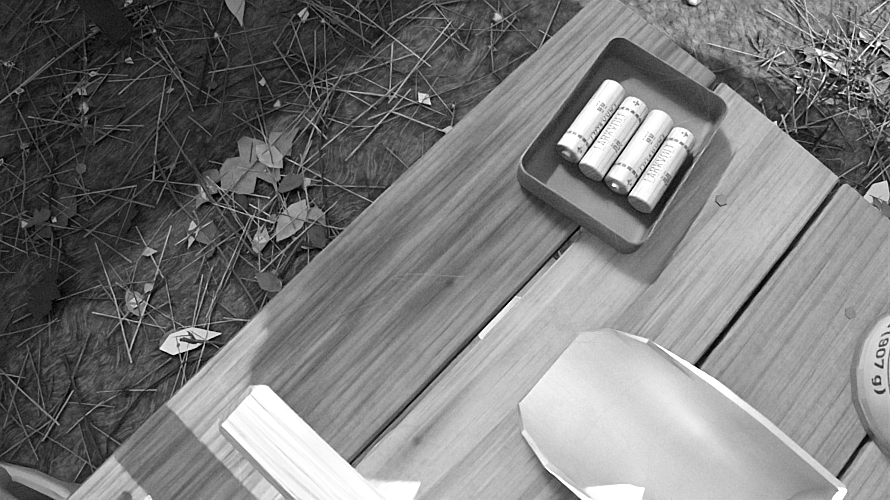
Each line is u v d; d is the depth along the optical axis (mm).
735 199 332
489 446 297
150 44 946
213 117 910
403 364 309
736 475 282
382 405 303
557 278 321
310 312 316
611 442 291
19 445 767
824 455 293
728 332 316
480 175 337
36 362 805
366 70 929
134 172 886
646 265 322
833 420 297
